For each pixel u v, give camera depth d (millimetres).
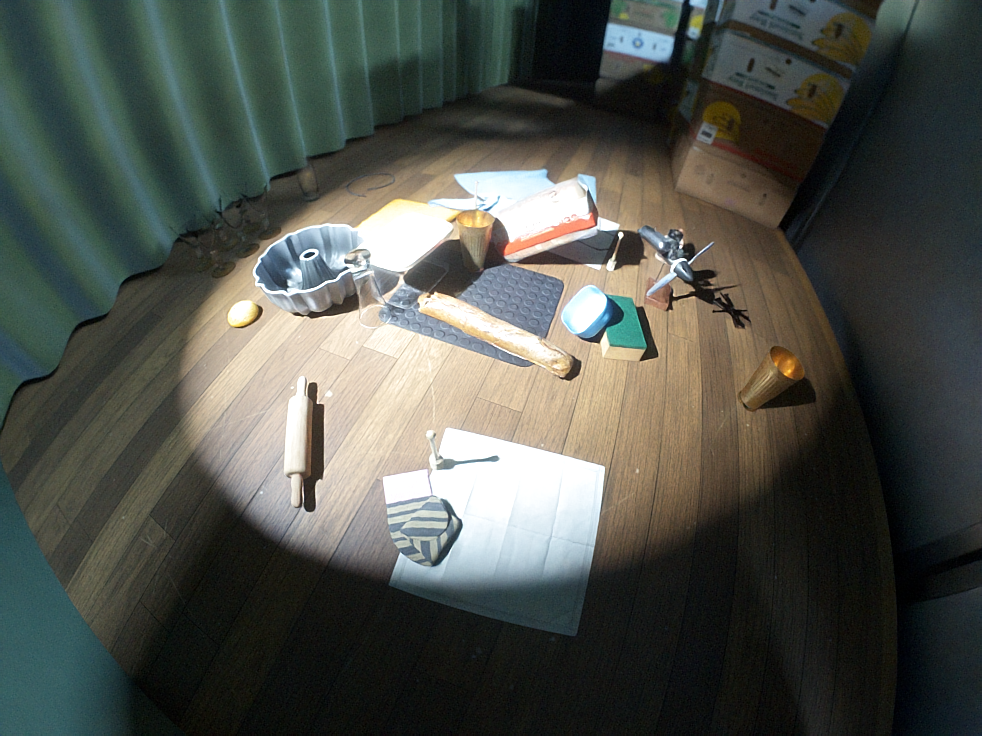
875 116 646
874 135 666
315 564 414
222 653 314
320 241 793
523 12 2419
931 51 334
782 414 595
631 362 667
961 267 382
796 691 278
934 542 329
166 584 355
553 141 1565
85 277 583
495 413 584
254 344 656
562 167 1317
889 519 465
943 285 437
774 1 594
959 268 388
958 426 354
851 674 269
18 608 181
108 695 194
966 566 239
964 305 374
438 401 594
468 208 1019
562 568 429
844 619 330
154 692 251
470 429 564
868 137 697
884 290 646
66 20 270
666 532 458
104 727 147
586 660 349
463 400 598
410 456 529
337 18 1006
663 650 350
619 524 469
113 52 430
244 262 840
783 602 370
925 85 400
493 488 502
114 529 385
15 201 359
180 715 243
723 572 413
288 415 520
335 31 1046
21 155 337
